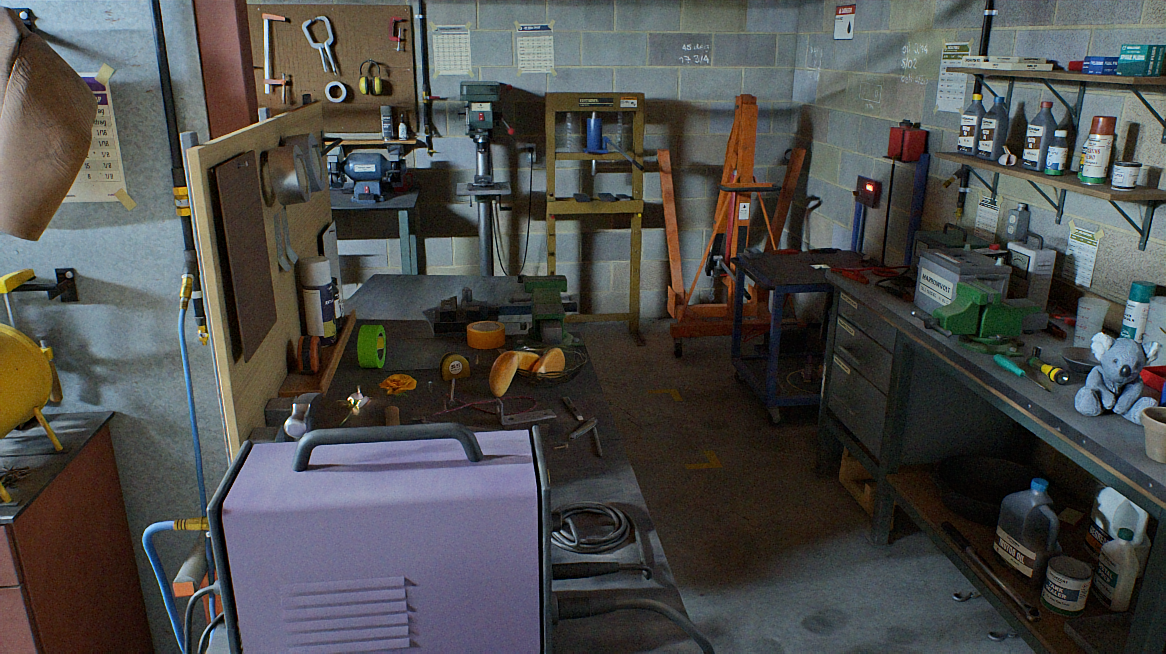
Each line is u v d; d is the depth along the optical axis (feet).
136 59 5.845
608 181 17.340
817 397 13.135
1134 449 6.094
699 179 17.589
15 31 5.212
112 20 5.745
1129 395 6.585
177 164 6.008
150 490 6.891
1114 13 8.507
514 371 6.936
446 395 6.967
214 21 5.850
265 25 15.335
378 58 15.897
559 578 4.227
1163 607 5.832
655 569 4.678
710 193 17.718
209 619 6.280
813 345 16.680
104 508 6.524
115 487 6.736
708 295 18.458
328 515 3.477
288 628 3.615
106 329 6.420
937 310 8.067
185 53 5.876
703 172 17.551
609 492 5.479
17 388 5.515
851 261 13.772
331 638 3.659
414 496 3.531
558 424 6.452
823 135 15.811
